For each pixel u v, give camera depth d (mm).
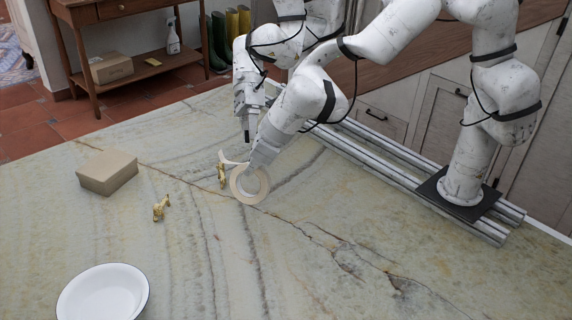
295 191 1249
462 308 959
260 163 928
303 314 928
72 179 1242
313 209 1192
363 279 1010
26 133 2649
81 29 2863
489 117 980
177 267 1011
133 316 858
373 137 1422
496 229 1114
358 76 2487
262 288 976
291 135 895
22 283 952
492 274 1040
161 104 3007
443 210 1190
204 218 1144
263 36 997
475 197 1179
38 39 2698
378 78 2394
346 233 1126
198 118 1539
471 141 1073
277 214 1169
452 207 1157
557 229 2019
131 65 2902
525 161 2002
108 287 952
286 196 1230
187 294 953
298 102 834
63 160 1310
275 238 1099
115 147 1376
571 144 1829
